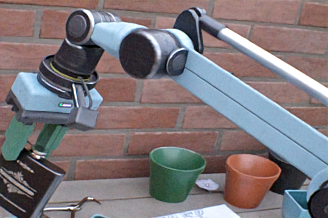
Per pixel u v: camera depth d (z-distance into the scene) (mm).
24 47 1050
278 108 496
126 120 1219
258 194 1204
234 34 562
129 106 1207
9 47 1039
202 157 1221
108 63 1134
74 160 1221
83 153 1219
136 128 1241
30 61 1069
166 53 542
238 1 1178
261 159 1271
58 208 1091
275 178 1193
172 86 1219
